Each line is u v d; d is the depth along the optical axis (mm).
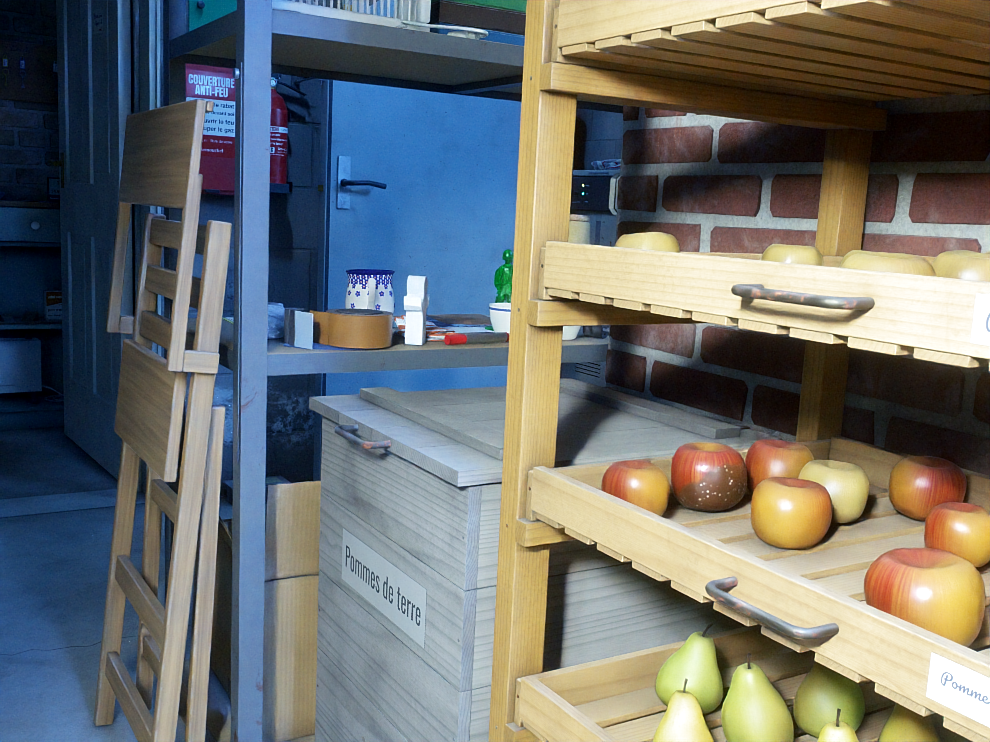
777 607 771
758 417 1473
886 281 676
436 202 3382
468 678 1180
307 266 3360
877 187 1284
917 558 761
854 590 871
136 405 1661
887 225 1276
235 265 1465
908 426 1258
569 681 1128
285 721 1689
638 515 909
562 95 1017
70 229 3767
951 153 1193
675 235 1611
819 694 1070
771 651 1292
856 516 1038
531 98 1017
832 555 961
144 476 3294
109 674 1820
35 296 4279
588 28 942
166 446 1493
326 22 1454
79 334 3762
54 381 4372
